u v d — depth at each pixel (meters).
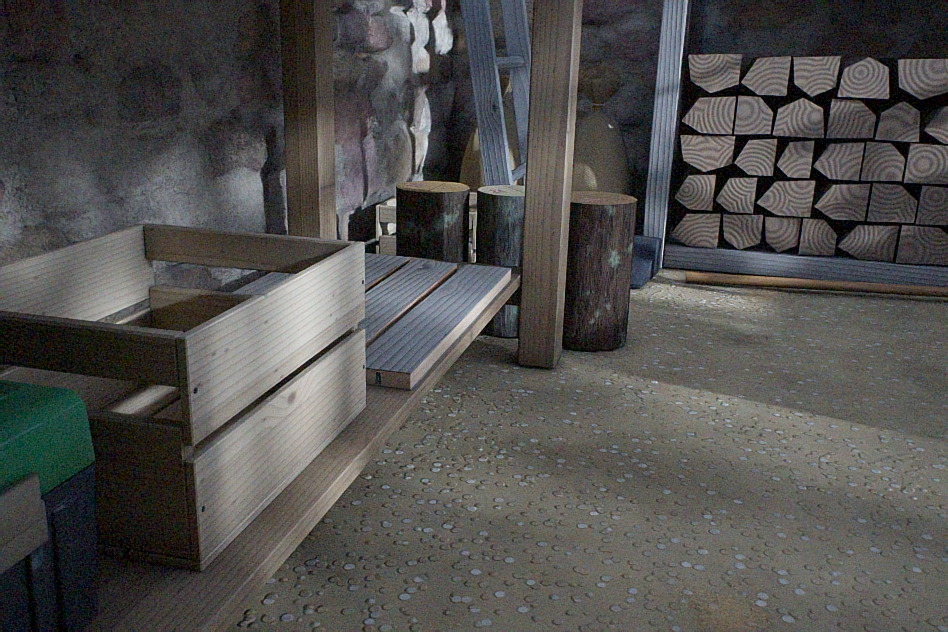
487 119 2.032
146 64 1.389
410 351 1.183
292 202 1.763
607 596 1.027
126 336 0.683
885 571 1.090
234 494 0.768
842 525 1.192
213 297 1.056
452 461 1.342
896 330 2.025
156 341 0.677
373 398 1.088
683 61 2.672
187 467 0.703
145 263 1.066
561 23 1.537
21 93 1.149
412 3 2.509
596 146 2.534
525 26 2.342
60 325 0.696
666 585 1.050
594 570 1.076
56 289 0.925
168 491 0.714
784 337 1.956
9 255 1.135
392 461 1.335
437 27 2.775
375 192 2.439
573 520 1.188
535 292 1.685
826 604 1.024
